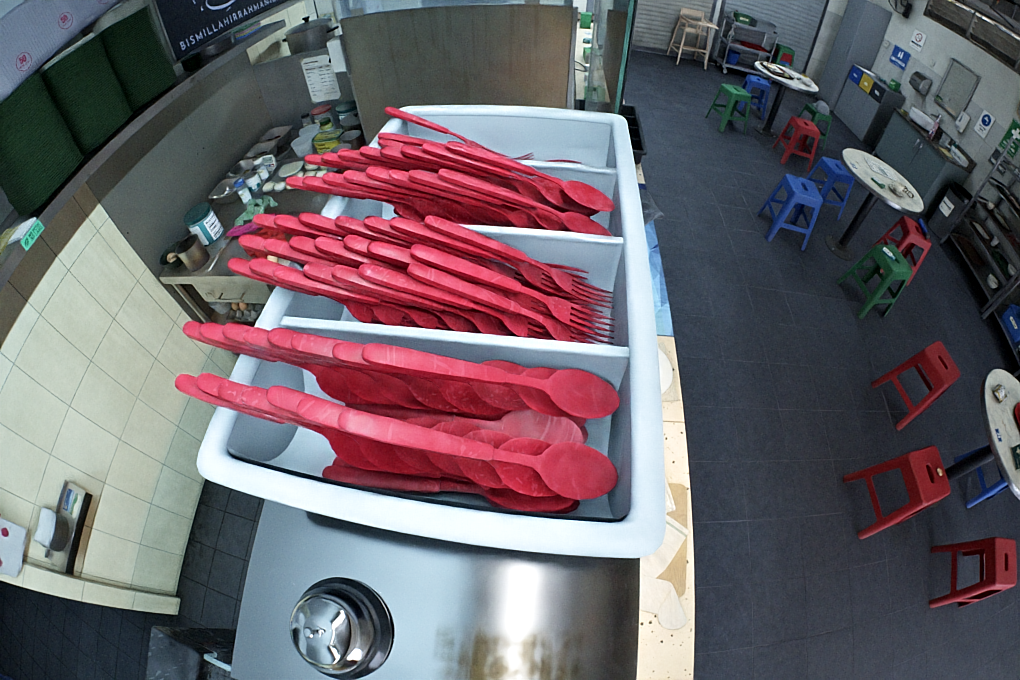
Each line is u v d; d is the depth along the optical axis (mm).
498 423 290
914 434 1826
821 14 4023
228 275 1309
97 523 956
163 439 1400
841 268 2600
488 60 1234
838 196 2913
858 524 1571
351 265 326
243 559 1481
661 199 2924
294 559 283
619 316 346
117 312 1125
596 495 263
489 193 369
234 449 252
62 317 852
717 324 2263
